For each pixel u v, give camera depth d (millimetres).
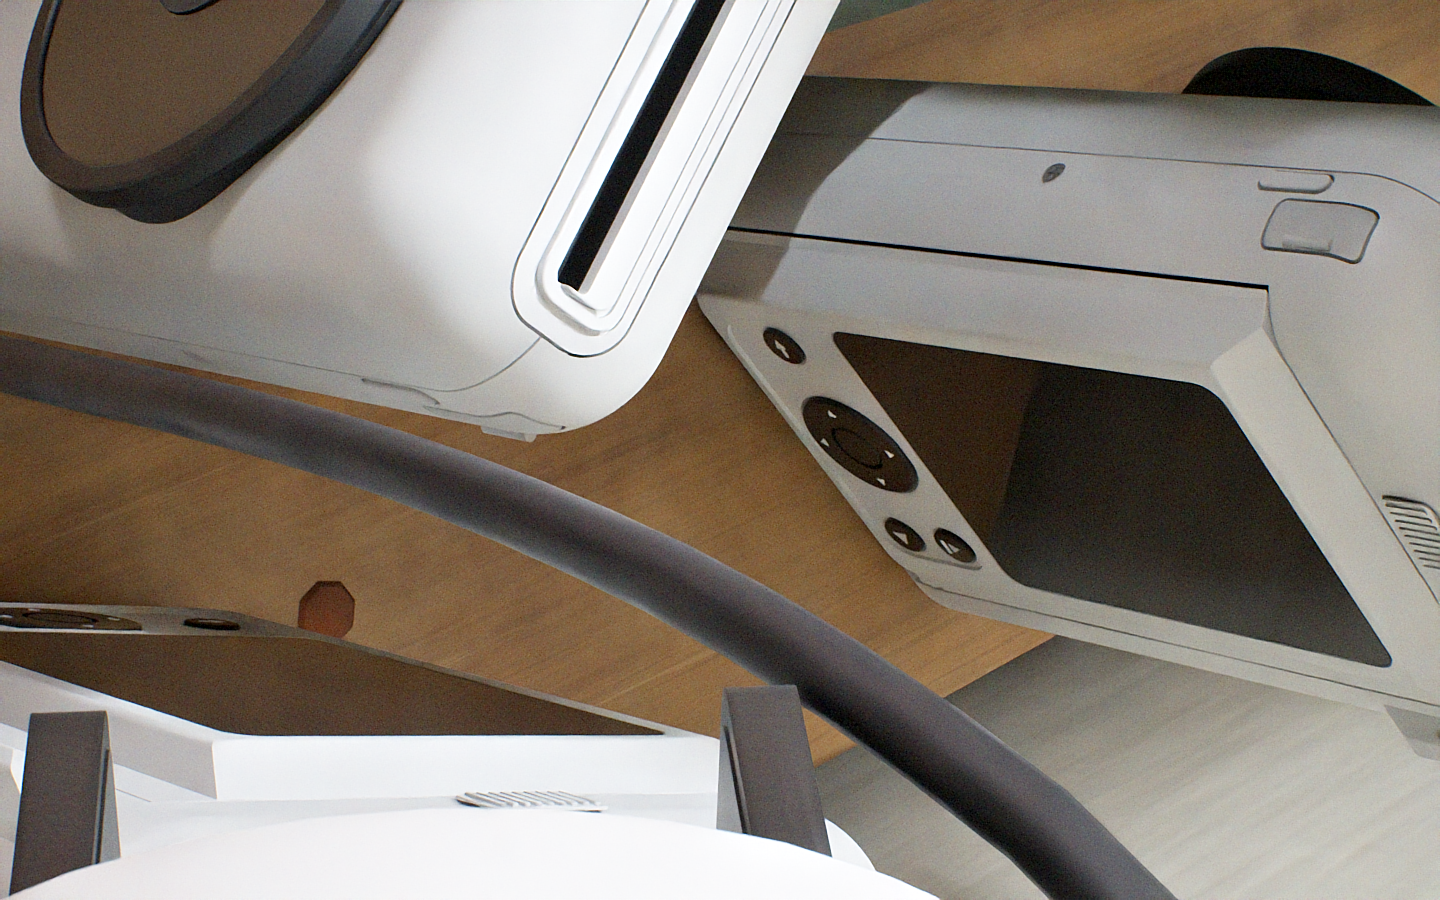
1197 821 428
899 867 433
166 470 365
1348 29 483
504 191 242
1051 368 348
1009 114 363
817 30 261
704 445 414
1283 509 340
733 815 175
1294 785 432
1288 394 327
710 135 253
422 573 389
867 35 423
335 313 249
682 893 142
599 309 247
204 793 253
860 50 423
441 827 145
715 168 254
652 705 414
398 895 140
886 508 409
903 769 175
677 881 143
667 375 409
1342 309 314
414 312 243
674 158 250
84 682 283
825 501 428
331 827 146
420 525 388
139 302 276
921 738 174
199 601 370
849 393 388
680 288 255
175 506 366
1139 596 380
